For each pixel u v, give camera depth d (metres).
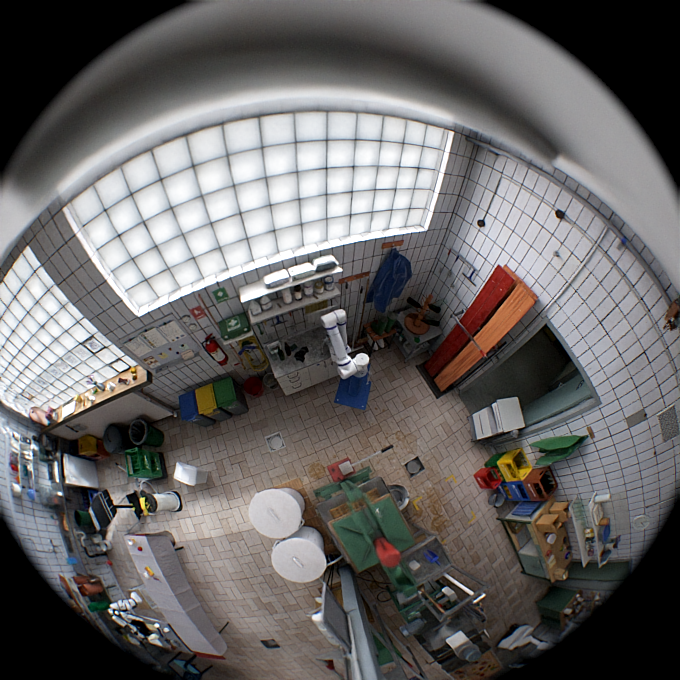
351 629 0.667
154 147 0.668
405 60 0.139
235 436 2.929
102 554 1.097
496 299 1.947
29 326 0.732
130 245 1.145
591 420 1.171
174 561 1.447
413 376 3.528
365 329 3.427
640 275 0.483
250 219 1.555
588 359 1.191
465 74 0.132
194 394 2.628
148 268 1.387
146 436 2.322
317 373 3.020
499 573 1.545
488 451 2.791
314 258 2.042
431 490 2.544
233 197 1.336
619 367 0.844
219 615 1.204
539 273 1.509
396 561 0.861
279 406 3.220
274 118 0.949
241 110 0.751
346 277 2.436
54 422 1.393
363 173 1.584
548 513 1.447
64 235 0.614
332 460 2.815
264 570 1.857
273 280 1.851
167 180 0.963
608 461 0.866
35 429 1.144
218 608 1.295
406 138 1.367
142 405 2.321
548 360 3.709
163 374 2.280
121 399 2.006
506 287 1.781
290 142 1.153
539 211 1.220
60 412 1.518
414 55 0.118
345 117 1.093
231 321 2.088
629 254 0.533
